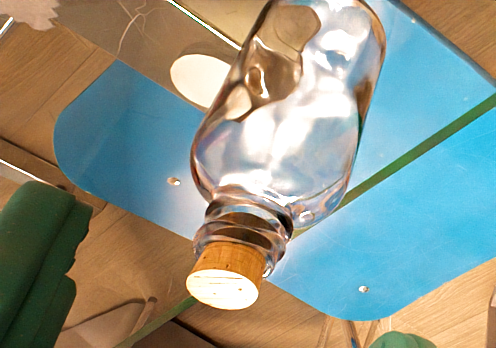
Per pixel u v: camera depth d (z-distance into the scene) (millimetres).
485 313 1688
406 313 1710
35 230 119
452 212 756
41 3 241
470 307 1675
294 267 833
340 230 791
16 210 121
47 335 107
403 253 810
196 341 1794
